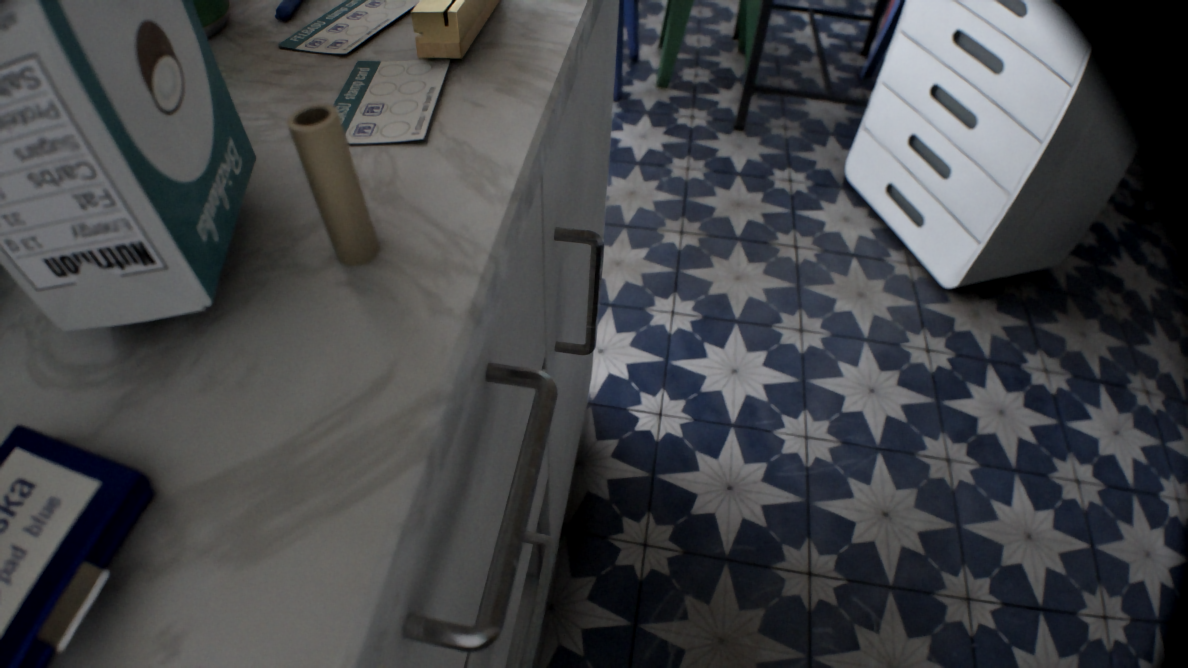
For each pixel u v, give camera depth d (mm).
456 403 204
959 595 1008
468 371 213
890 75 1372
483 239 231
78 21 129
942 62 1210
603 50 547
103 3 139
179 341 210
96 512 158
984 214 1223
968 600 1003
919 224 1438
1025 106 1037
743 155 1748
